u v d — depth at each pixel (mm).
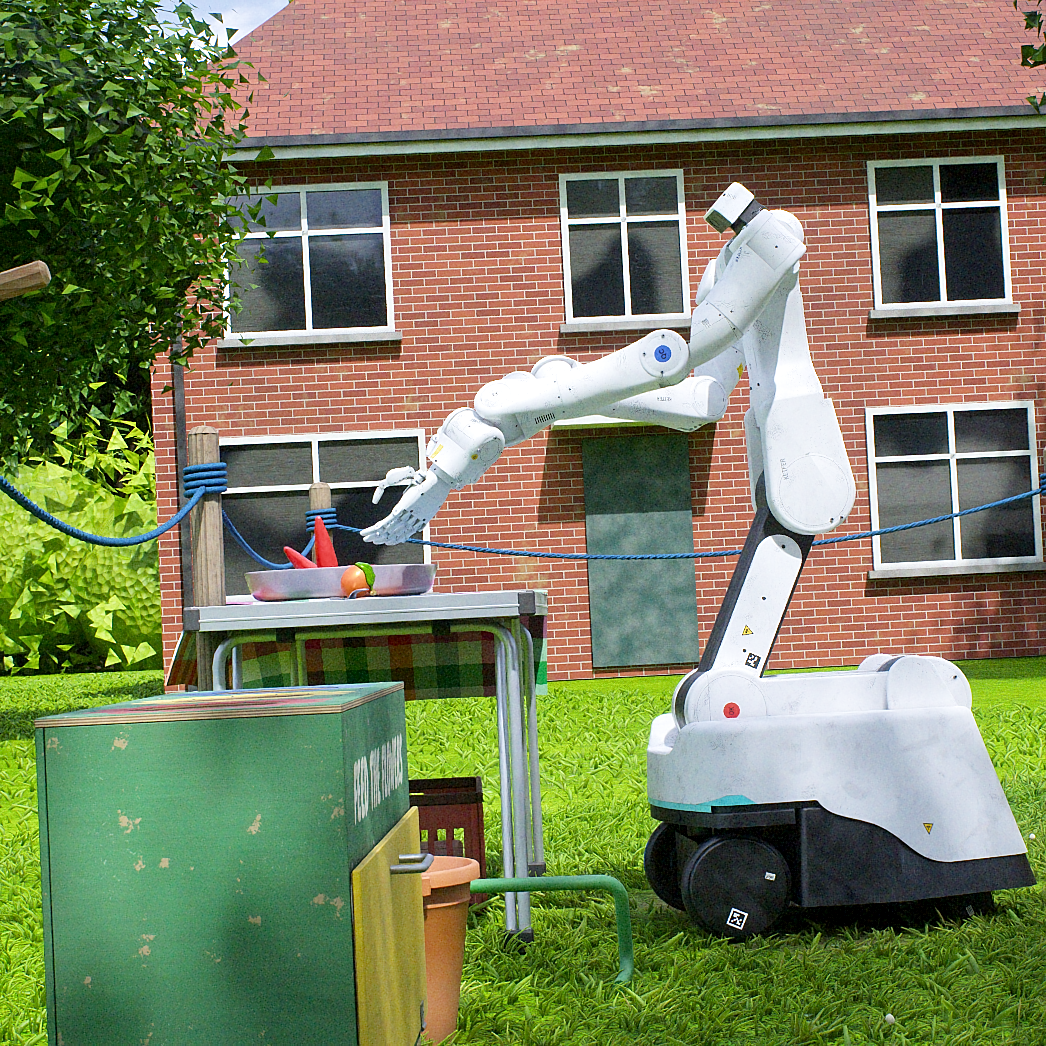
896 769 4176
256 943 2340
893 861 4133
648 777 4399
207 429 4309
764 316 4367
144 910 2345
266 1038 2337
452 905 3273
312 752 2346
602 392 4197
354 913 2340
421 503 4222
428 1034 3261
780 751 4135
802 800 4128
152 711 2396
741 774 4113
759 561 4347
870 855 4131
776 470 4323
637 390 4199
